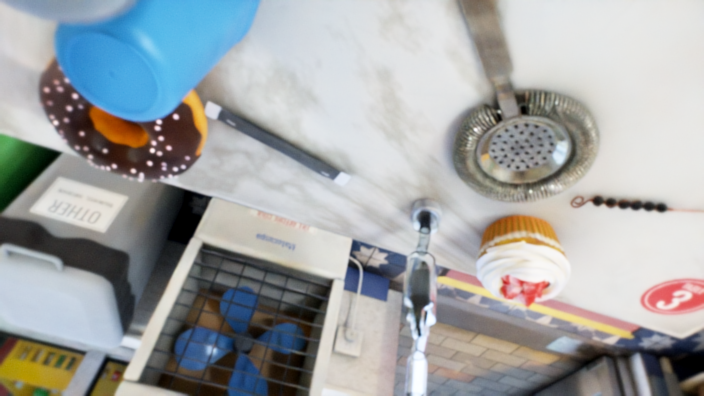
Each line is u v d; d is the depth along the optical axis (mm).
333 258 1301
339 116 309
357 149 328
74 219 1093
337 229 399
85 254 1041
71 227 1079
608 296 415
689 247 354
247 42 278
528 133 293
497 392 2407
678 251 359
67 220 1086
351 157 335
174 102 196
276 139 326
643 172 308
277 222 1320
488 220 364
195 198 1572
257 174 362
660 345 1844
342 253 1320
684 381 1787
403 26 257
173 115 282
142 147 310
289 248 1278
